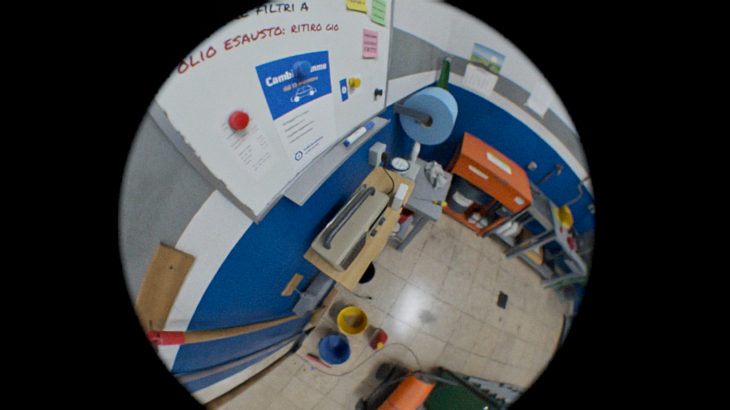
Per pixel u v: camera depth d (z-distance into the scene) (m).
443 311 1.310
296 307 0.617
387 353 1.154
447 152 1.612
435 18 0.252
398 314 1.337
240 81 0.101
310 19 0.088
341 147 0.349
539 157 0.782
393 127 0.653
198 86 0.063
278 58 0.114
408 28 0.232
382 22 0.159
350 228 0.411
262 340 0.525
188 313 0.157
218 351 0.256
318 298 0.790
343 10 0.097
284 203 0.323
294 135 0.235
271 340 0.629
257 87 0.125
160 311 0.090
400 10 0.151
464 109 1.059
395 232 1.412
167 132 0.060
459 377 0.704
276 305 0.516
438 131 0.536
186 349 0.141
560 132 0.428
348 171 0.516
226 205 0.192
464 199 1.469
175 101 0.051
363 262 0.522
